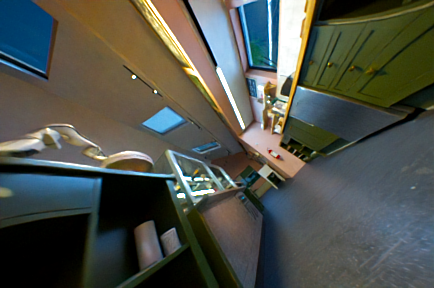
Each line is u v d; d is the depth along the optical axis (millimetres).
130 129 3706
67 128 474
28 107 1782
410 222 274
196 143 5792
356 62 565
